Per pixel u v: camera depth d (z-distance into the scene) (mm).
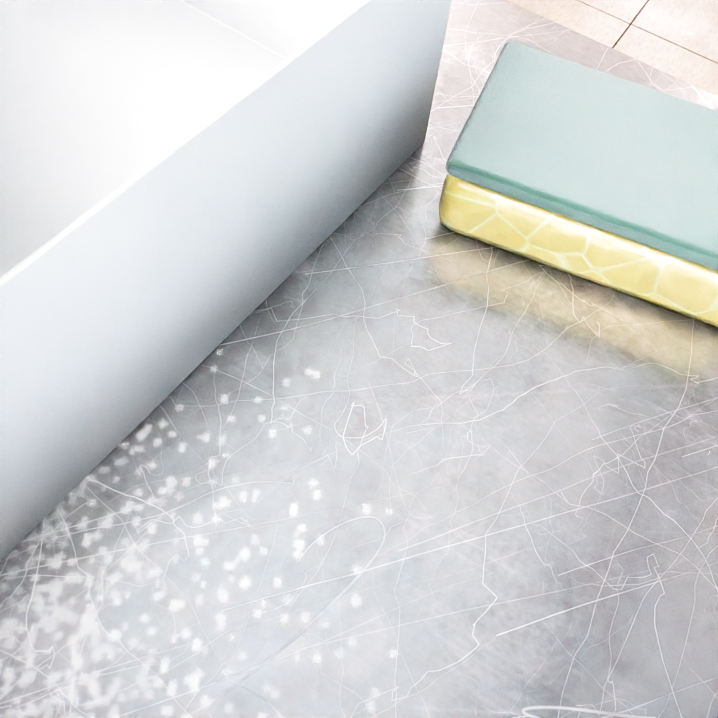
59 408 192
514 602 217
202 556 213
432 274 274
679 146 277
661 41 1870
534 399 252
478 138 266
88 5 318
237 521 219
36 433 190
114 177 273
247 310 252
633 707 207
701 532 235
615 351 266
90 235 170
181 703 194
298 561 215
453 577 219
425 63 270
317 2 291
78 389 195
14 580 204
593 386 258
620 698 207
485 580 219
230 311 242
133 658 197
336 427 238
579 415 251
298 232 254
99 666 196
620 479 241
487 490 234
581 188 260
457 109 320
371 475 231
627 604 221
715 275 260
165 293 206
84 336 186
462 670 206
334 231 278
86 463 216
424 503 229
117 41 309
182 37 315
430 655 207
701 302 267
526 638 212
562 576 223
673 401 259
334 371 248
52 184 268
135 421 227
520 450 242
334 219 272
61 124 283
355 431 238
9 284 157
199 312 226
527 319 269
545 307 272
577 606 219
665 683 211
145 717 191
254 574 212
